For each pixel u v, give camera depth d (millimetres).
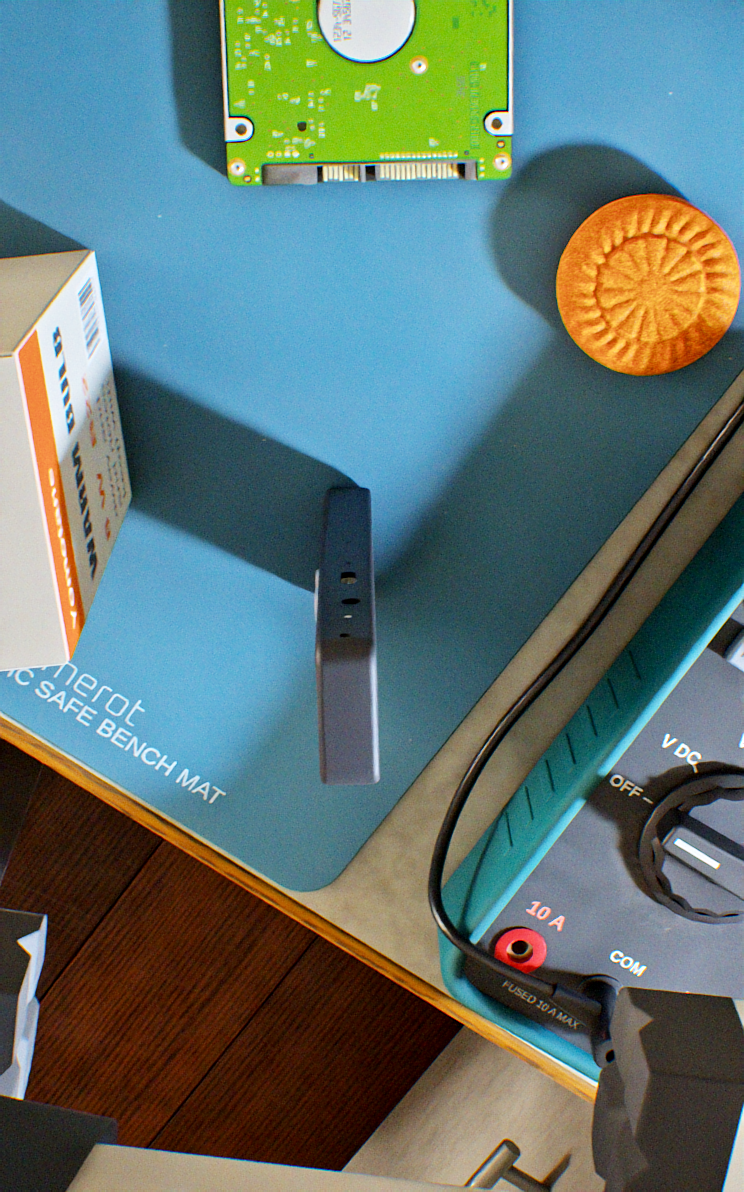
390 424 525
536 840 525
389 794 561
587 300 501
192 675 548
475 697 551
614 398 523
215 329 517
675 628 517
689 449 530
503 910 534
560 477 530
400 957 580
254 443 527
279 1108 1455
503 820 551
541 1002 543
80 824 1379
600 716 530
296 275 512
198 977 1419
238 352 519
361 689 417
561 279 502
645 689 512
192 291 514
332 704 418
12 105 498
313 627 544
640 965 540
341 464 529
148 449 527
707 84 497
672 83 497
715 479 533
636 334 504
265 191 505
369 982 1421
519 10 491
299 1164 1471
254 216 507
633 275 499
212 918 1403
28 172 503
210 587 540
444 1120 1257
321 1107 1455
